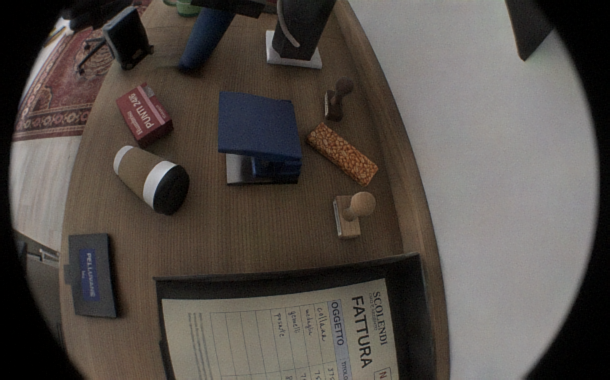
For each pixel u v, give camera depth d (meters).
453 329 0.296
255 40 0.513
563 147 0.162
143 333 0.248
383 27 0.482
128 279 0.272
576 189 0.146
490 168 0.269
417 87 0.402
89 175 0.306
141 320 0.255
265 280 0.319
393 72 0.466
